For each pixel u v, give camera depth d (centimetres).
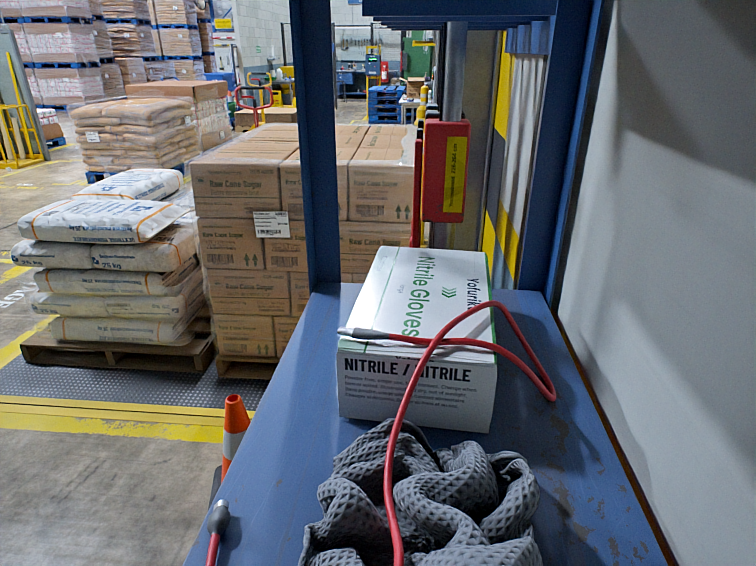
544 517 30.4
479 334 37.7
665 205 32.5
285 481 32.9
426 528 26.7
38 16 1244.0
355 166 202.0
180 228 258.9
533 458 34.8
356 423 38.0
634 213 37.2
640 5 37.6
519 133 83.8
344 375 36.5
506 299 56.8
